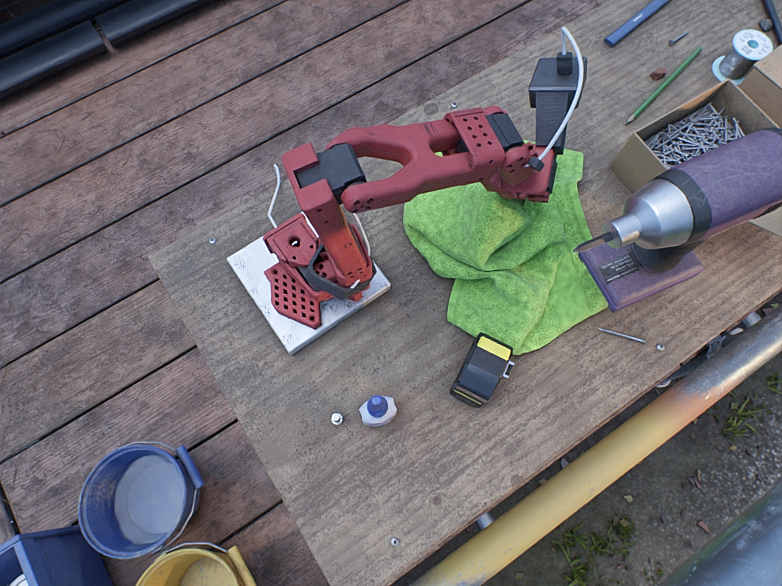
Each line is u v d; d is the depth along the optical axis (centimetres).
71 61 167.4
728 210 37.8
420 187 39.1
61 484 129.8
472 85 72.1
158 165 160.2
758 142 39.0
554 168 49.2
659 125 63.9
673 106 71.0
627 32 74.3
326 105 167.8
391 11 180.8
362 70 172.4
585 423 57.1
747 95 66.8
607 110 70.7
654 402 71.4
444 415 57.3
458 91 71.7
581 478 66.7
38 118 166.1
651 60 73.6
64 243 151.5
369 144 39.5
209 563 123.5
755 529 26.5
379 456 55.9
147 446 114.7
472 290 61.5
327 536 53.3
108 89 169.6
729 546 26.4
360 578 52.0
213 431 134.1
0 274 148.2
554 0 182.7
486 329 57.9
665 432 68.8
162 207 155.4
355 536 53.3
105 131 164.2
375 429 56.8
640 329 60.6
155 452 117.5
